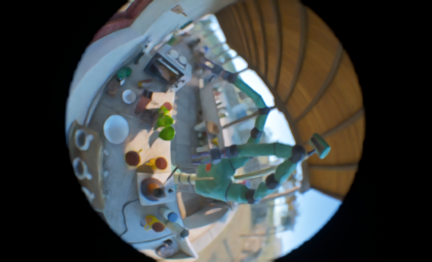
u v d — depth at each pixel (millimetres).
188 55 3998
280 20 425
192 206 1189
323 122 665
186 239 208
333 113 417
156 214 239
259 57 2075
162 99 677
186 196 1235
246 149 428
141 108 384
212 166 615
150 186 277
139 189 235
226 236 1114
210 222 785
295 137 1425
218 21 2823
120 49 151
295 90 1242
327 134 541
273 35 890
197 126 2319
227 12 1445
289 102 1643
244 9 741
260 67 2418
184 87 2631
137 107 363
